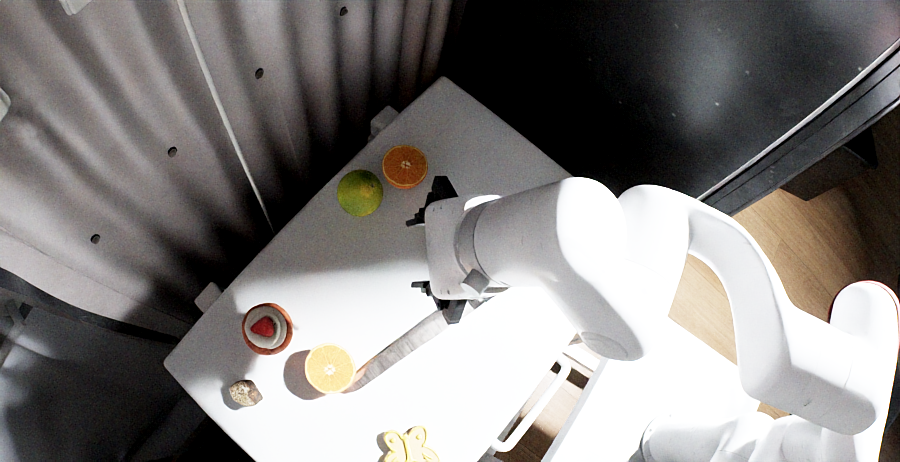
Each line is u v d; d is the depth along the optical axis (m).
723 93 0.640
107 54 0.351
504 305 0.754
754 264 0.346
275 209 0.927
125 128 0.421
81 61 0.315
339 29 0.684
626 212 0.375
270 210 0.920
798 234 1.924
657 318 0.339
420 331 0.713
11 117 0.268
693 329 1.686
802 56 0.495
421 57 0.987
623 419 0.884
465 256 0.414
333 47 0.681
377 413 0.672
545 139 1.041
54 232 0.402
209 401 0.633
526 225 0.333
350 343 0.700
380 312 0.722
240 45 0.515
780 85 0.553
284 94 0.668
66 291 0.458
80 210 0.428
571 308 0.345
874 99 0.442
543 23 0.791
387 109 0.850
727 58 0.591
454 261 0.436
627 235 0.361
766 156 0.658
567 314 0.359
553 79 0.884
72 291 0.470
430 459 0.651
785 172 0.647
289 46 0.588
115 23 0.328
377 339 0.708
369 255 0.749
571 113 0.922
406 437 0.654
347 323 0.709
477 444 0.677
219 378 0.648
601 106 0.851
